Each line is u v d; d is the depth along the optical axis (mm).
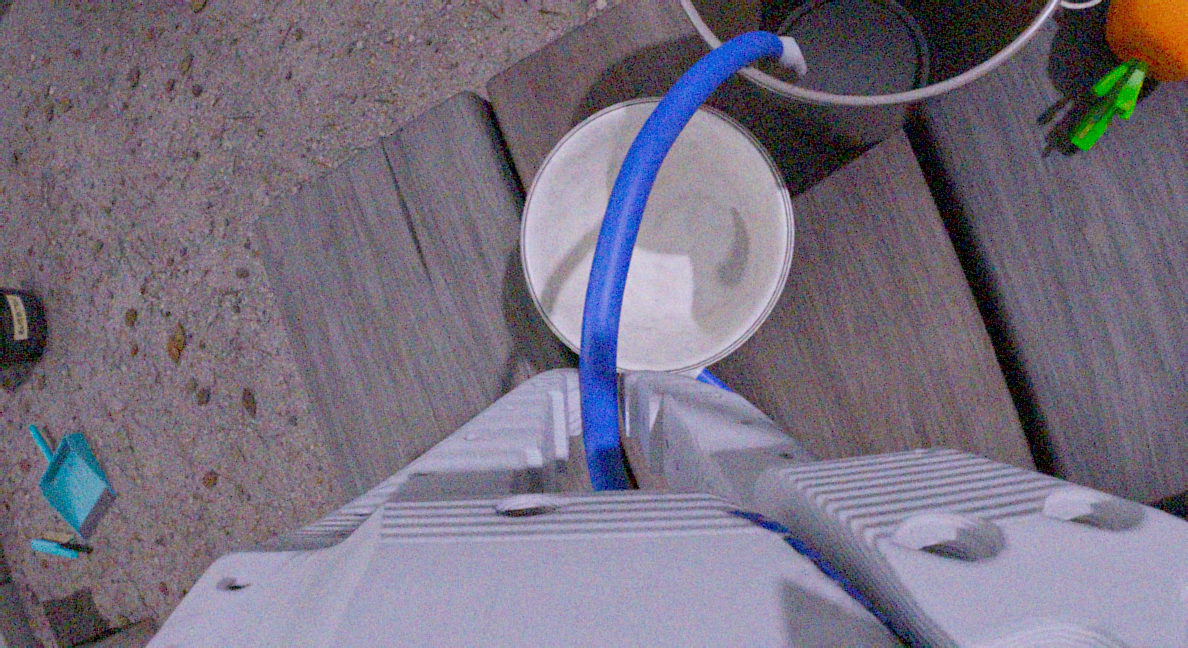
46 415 1621
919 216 220
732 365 245
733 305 219
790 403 239
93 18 1457
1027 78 204
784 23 229
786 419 240
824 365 234
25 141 1589
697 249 235
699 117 179
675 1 243
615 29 252
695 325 226
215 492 1390
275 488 1324
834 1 219
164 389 1426
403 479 67
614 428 104
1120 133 195
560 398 93
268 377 1307
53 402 1603
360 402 306
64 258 1541
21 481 1698
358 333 304
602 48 254
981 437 217
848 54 219
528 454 74
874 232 225
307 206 309
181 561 1455
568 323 200
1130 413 200
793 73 165
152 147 1392
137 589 1525
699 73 111
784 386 239
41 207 1564
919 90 122
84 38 1472
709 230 233
